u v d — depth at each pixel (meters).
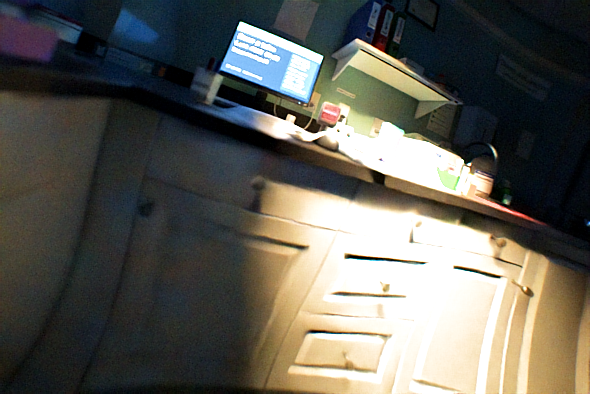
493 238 0.482
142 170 0.331
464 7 1.156
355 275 0.417
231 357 0.390
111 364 0.342
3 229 0.181
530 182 1.365
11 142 0.160
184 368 0.366
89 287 0.324
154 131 0.332
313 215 0.388
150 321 0.349
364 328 0.434
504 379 0.517
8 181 0.169
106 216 0.323
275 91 0.804
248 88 0.967
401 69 0.801
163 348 0.358
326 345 0.421
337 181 0.391
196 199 0.352
